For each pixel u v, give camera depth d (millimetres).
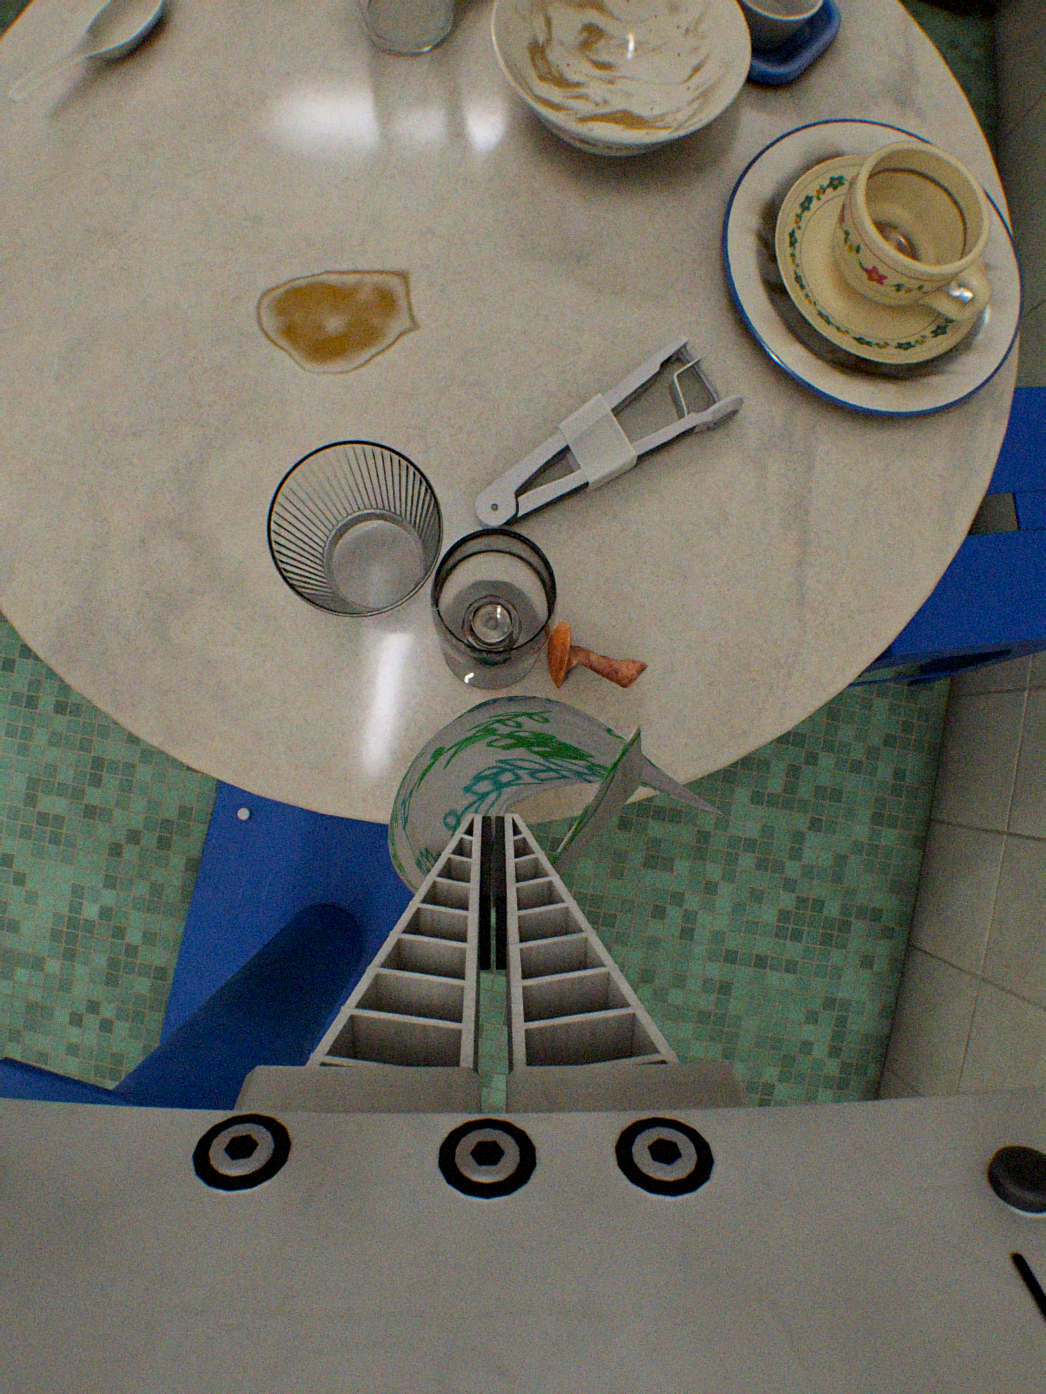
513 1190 62
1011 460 790
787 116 490
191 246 476
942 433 490
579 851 196
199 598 474
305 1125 68
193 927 1198
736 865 1239
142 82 476
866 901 1245
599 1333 51
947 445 490
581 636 481
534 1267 56
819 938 1242
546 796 479
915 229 460
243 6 479
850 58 492
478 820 167
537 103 455
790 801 1243
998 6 1246
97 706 472
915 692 1251
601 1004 116
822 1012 1241
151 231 475
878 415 468
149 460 474
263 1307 52
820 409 488
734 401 459
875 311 476
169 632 473
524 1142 67
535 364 482
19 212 472
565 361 483
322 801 475
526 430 481
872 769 1248
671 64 467
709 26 439
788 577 486
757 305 467
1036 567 789
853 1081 1241
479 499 464
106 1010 1204
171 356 475
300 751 475
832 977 1242
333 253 479
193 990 1197
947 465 490
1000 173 1253
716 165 488
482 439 480
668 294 485
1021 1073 924
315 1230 59
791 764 1243
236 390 476
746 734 484
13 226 472
